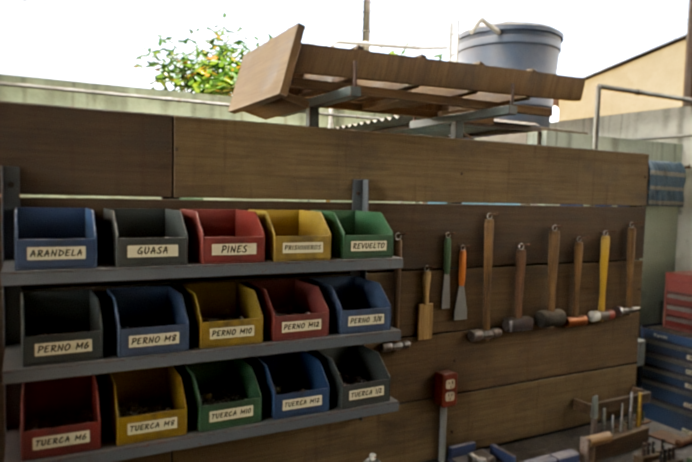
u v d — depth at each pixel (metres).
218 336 1.308
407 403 1.826
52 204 1.328
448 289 1.849
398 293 1.750
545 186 2.030
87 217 1.299
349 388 1.471
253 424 1.356
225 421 1.330
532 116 4.254
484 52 4.247
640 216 2.275
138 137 1.403
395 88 1.658
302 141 1.599
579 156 2.097
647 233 3.858
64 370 1.156
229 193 1.515
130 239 1.204
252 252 1.327
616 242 2.222
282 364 1.599
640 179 2.260
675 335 3.521
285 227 1.570
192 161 1.466
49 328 1.326
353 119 4.482
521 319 1.965
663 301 3.988
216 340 1.307
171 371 1.411
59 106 1.321
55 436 1.168
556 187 2.055
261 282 1.556
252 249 1.326
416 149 1.773
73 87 3.578
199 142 1.470
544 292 2.065
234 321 1.323
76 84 3.585
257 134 1.539
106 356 1.219
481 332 1.897
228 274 1.296
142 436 1.248
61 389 1.348
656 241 3.907
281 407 1.392
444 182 1.830
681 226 3.977
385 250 1.496
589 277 2.167
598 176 2.150
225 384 1.529
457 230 1.867
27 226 1.292
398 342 1.764
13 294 1.298
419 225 1.798
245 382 1.453
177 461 1.503
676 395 3.519
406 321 1.801
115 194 1.388
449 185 1.839
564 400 2.152
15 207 1.271
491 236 1.890
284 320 1.380
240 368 1.484
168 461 1.492
